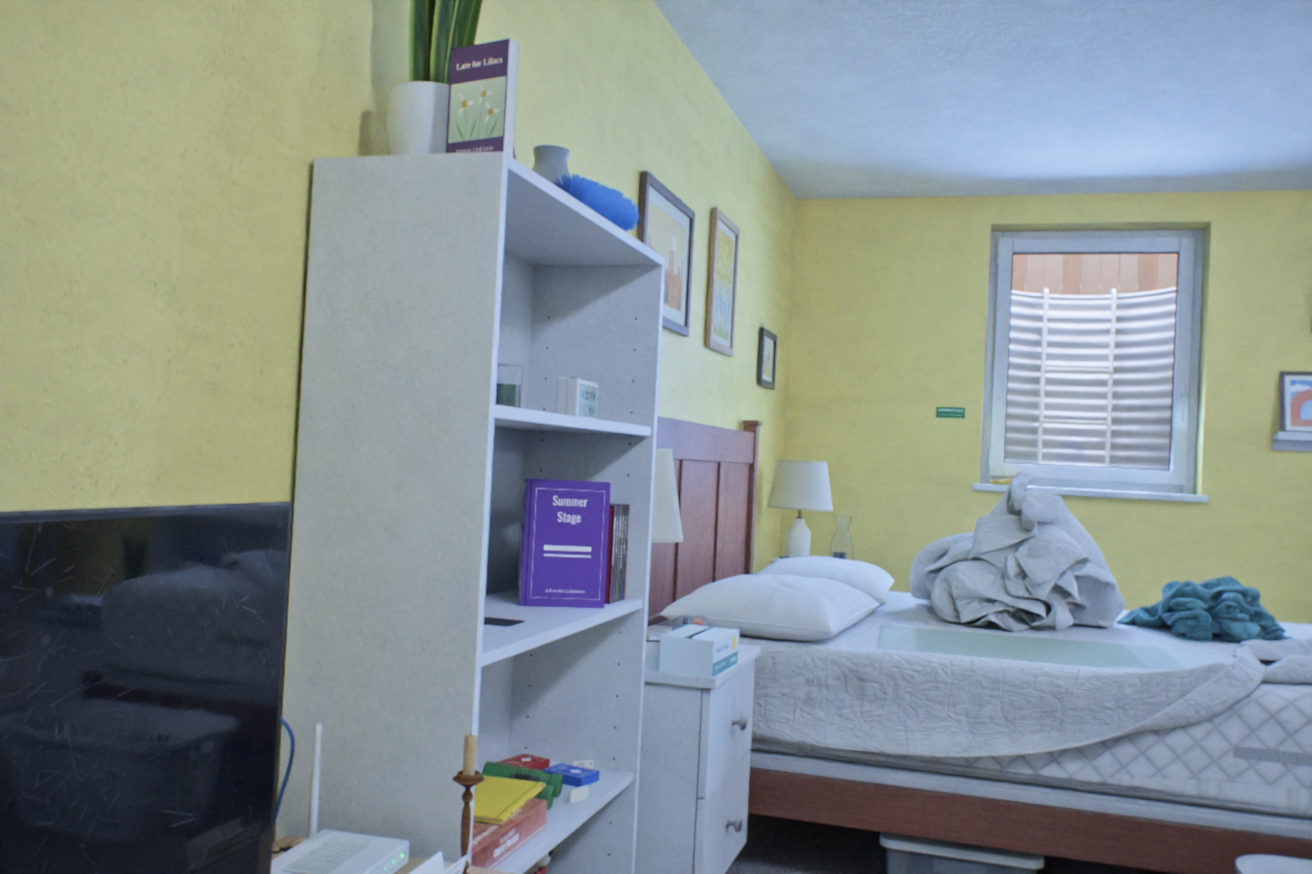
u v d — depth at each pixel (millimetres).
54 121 1221
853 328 5377
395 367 1608
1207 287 4973
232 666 1170
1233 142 4234
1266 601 4832
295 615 1640
